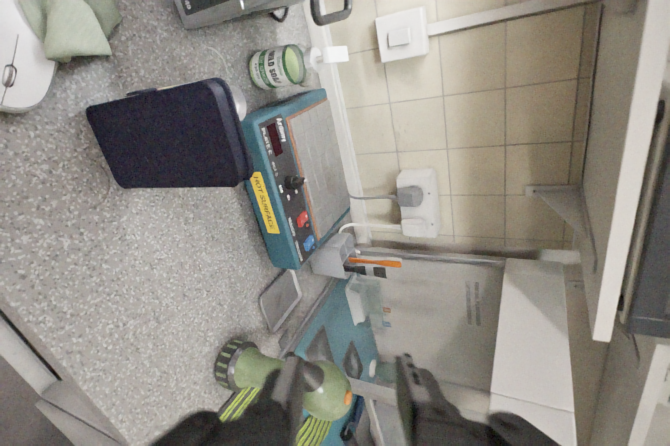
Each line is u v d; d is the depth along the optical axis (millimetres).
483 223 740
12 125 296
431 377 143
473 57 594
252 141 477
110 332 372
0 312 836
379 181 796
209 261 485
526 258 749
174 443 100
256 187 516
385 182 790
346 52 489
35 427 1050
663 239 382
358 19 640
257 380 476
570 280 730
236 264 530
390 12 612
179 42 432
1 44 266
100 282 362
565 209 586
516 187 673
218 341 504
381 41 615
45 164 317
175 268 438
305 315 701
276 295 613
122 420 387
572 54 536
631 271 431
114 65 366
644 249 400
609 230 399
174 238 436
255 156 488
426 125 686
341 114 738
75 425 828
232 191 518
